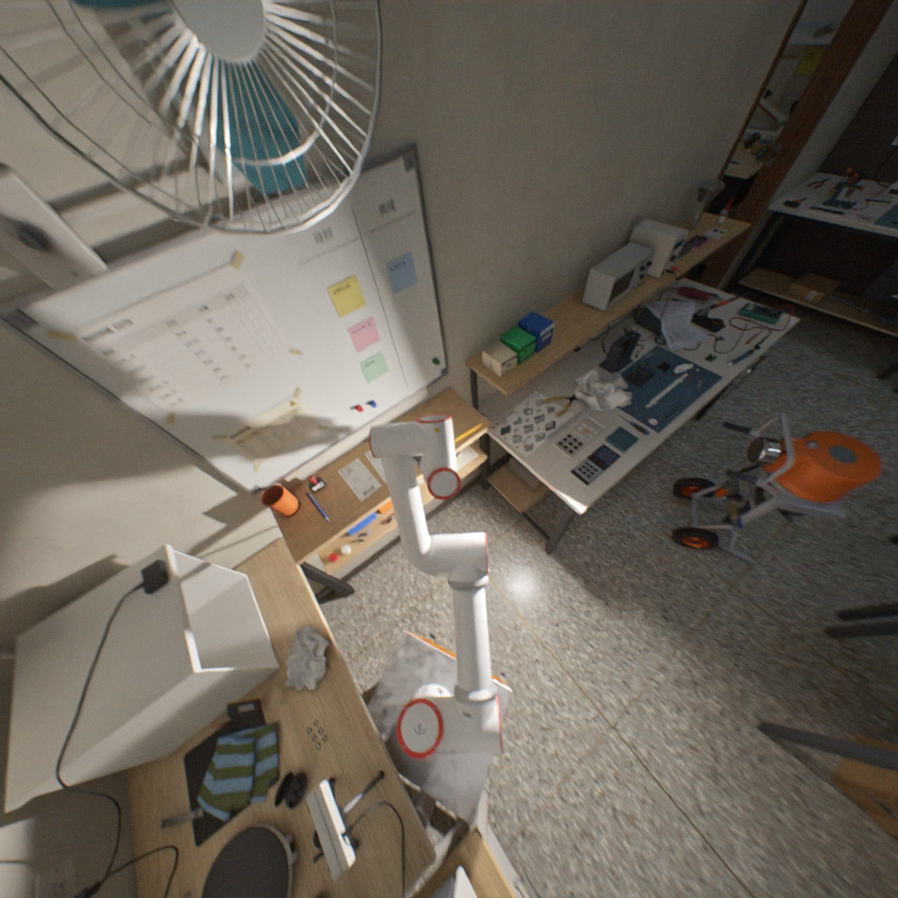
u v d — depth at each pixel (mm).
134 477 737
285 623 1014
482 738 770
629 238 1332
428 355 1040
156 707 675
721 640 1456
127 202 471
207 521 943
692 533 1558
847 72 1541
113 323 541
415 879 694
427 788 882
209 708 835
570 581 1667
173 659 684
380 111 587
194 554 994
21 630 808
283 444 915
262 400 793
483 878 696
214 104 314
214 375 689
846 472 1070
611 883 1123
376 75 407
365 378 944
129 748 716
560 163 894
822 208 1900
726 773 1232
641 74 870
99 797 789
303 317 725
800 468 1147
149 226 506
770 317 1471
